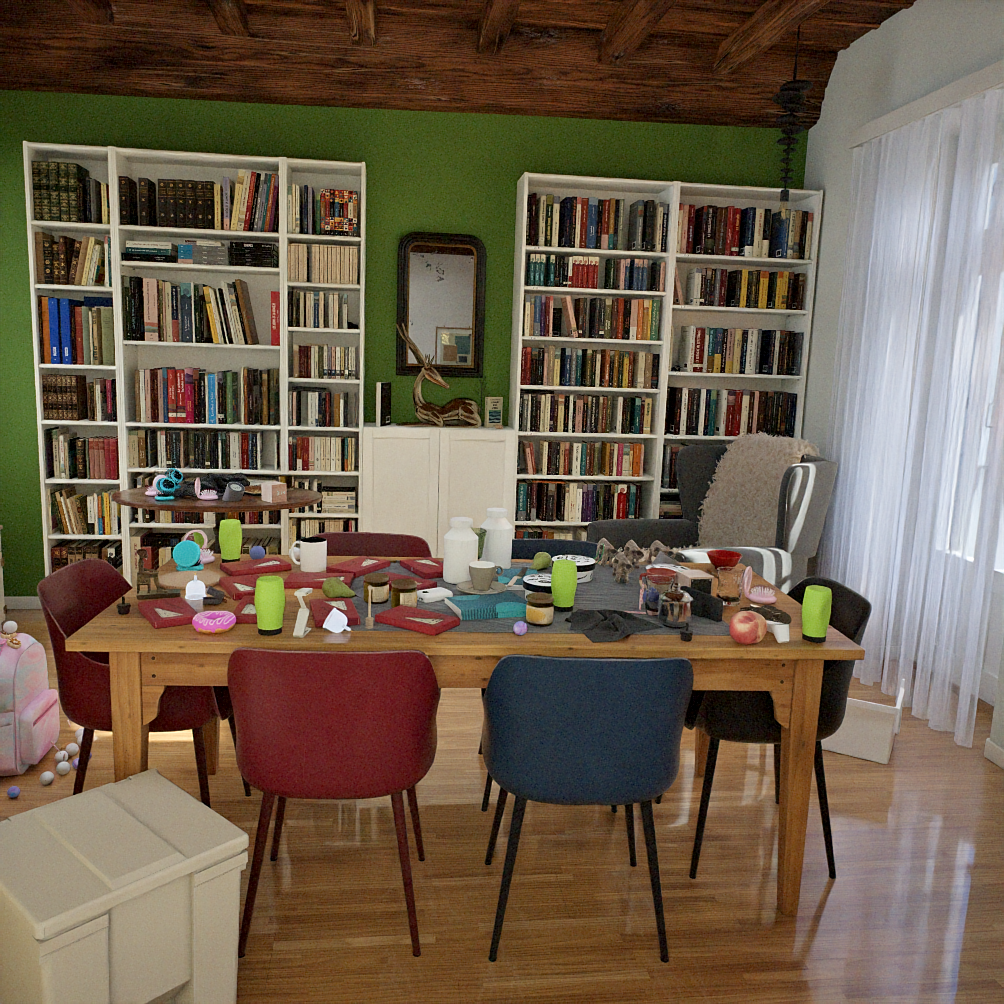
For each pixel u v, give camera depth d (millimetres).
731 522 4473
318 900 2358
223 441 4547
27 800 2815
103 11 4042
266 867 2499
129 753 2166
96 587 2708
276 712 1992
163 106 4468
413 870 2509
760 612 2407
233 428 4768
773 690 2258
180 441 4532
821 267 4722
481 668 2198
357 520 4935
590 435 4745
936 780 3170
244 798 2875
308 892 2391
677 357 5003
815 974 2139
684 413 4815
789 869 2337
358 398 4823
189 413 4490
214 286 4634
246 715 2028
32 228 4248
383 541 3208
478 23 4317
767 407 4868
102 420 4470
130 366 4516
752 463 4422
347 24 4287
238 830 1836
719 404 4879
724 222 4666
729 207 4661
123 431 4442
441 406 4731
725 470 4571
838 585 2709
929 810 2953
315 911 2312
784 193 4120
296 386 4591
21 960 1621
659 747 2056
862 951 2229
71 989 1591
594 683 1974
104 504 4515
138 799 1946
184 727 2398
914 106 3718
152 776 2052
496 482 4708
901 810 2947
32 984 1596
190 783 2961
